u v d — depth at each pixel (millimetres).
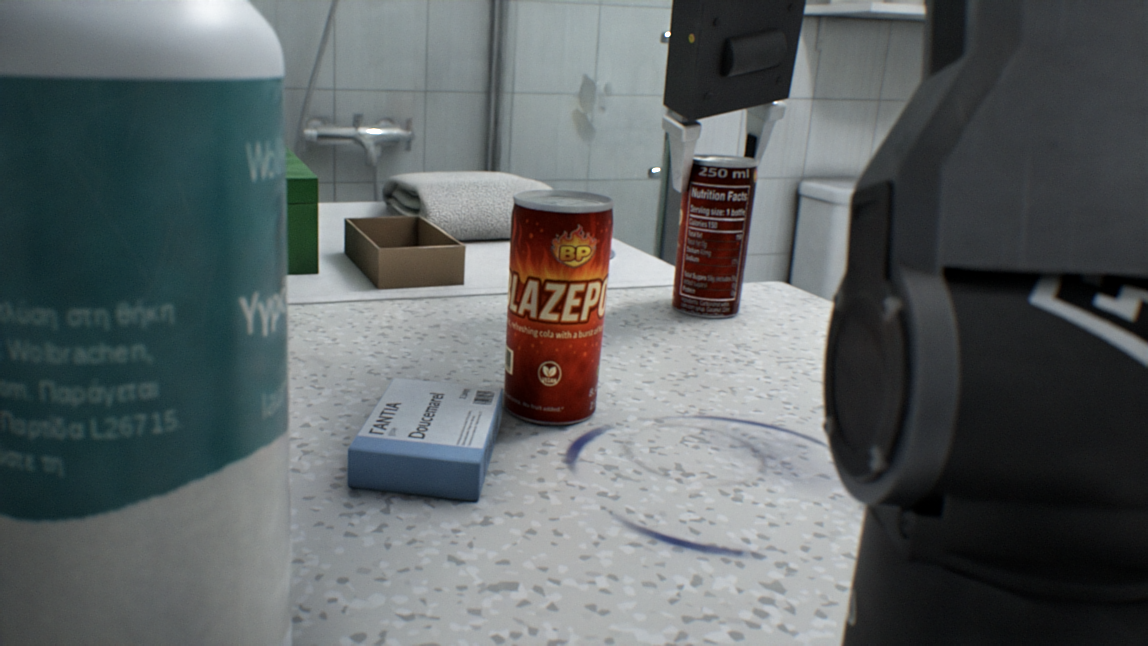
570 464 433
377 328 629
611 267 831
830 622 318
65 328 199
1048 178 191
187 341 209
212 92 200
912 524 201
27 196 191
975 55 199
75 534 212
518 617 315
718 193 654
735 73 604
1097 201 189
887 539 215
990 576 195
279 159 229
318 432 459
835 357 232
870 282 209
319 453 435
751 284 786
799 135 2226
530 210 452
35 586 218
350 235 818
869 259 210
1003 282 194
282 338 242
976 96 195
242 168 211
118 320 201
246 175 213
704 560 355
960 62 204
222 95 203
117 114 190
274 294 232
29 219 193
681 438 466
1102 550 196
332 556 348
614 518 384
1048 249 190
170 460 214
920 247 196
